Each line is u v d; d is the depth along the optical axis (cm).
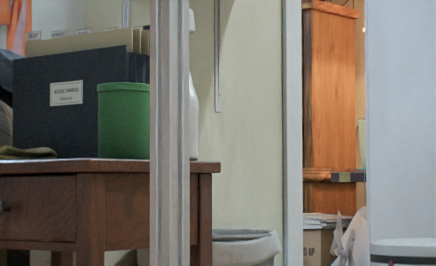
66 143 188.1
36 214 167.2
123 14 220.5
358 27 489.4
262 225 257.7
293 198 266.1
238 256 200.6
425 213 342.1
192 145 177.3
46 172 164.3
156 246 112.0
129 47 181.8
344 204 469.2
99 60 183.2
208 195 181.1
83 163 158.2
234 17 251.5
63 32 196.5
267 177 260.0
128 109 167.5
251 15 257.0
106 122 168.1
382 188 353.1
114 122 167.4
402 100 349.2
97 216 159.7
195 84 239.0
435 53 341.6
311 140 450.8
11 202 171.6
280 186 264.3
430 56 342.8
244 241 201.6
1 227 173.1
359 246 386.7
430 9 343.5
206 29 242.8
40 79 193.4
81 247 159.5
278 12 266.2
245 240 202.0
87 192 159.1
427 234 341.3
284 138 265.4
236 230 227.0
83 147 185.1
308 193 450.9
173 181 111.3
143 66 182.7
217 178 244.2
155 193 112.4
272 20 264.0
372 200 355.6
